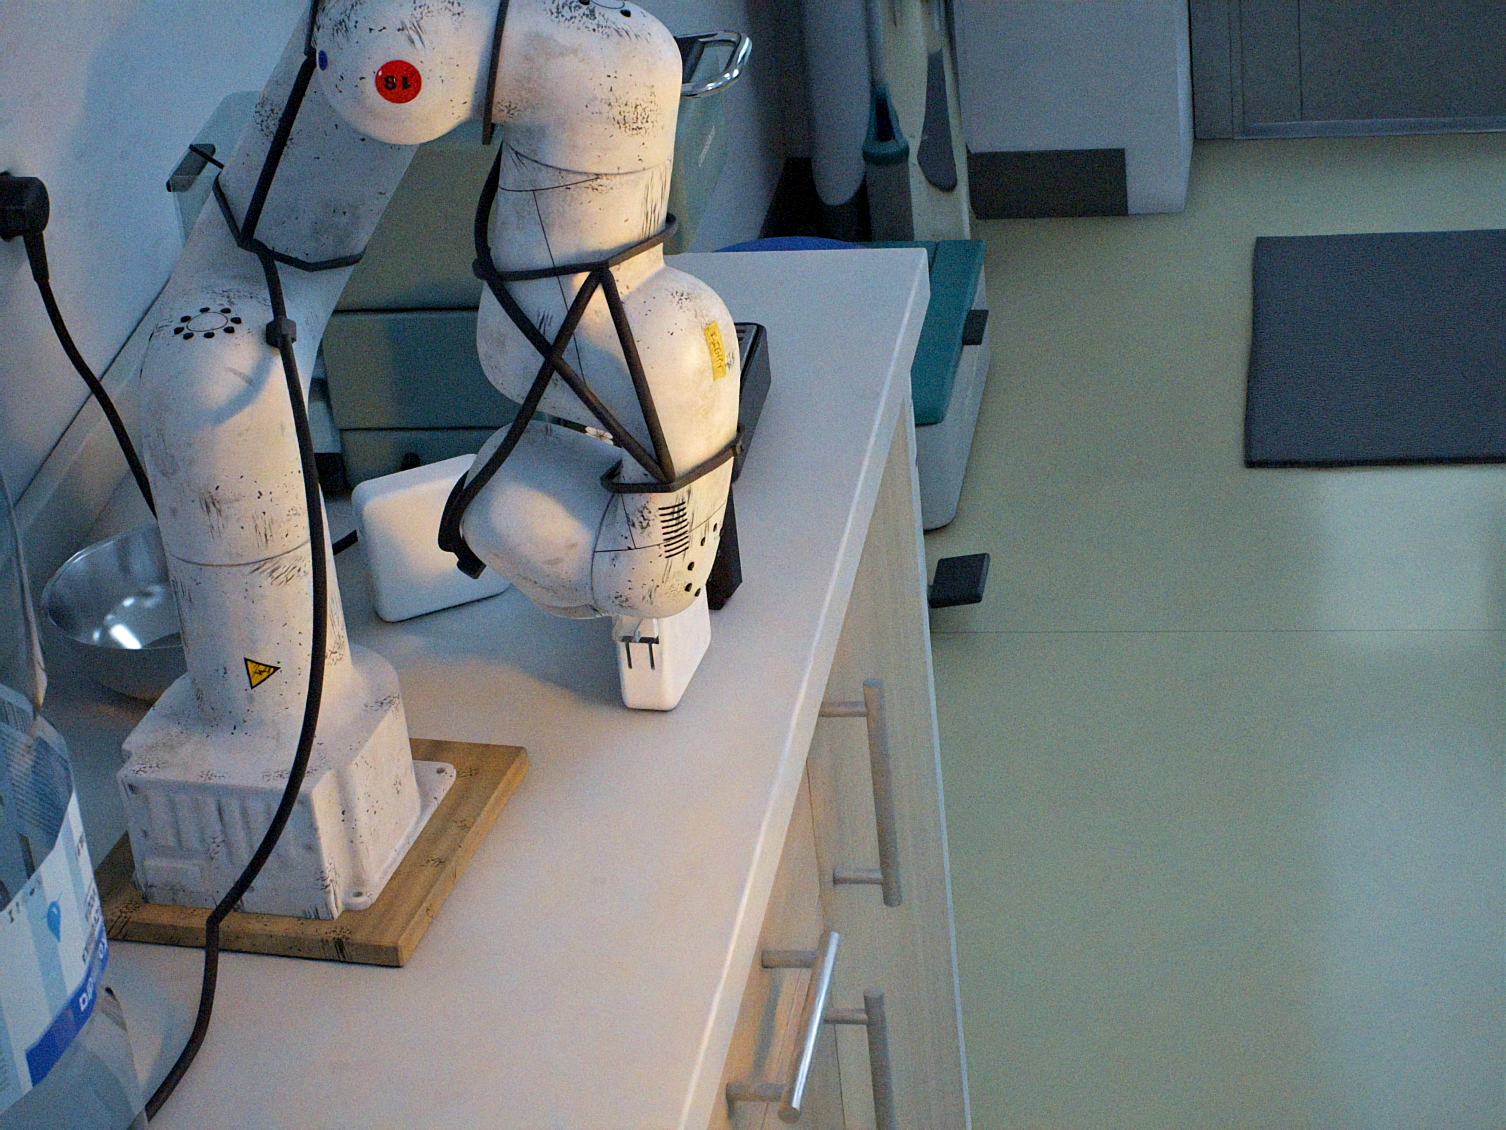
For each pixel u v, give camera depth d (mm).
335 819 1805
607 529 1755
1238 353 4336
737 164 4409
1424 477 4028
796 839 2082
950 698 3718
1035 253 4636
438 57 1654
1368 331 4344
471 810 1890
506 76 1663
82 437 2234
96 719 2037
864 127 4432
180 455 1746
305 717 1664
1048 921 3361
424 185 2120
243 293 1786
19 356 2179
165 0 2433
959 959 3323
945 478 3989
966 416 4125
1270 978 3253
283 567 1782
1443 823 3439
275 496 1763
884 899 2209
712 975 1768
